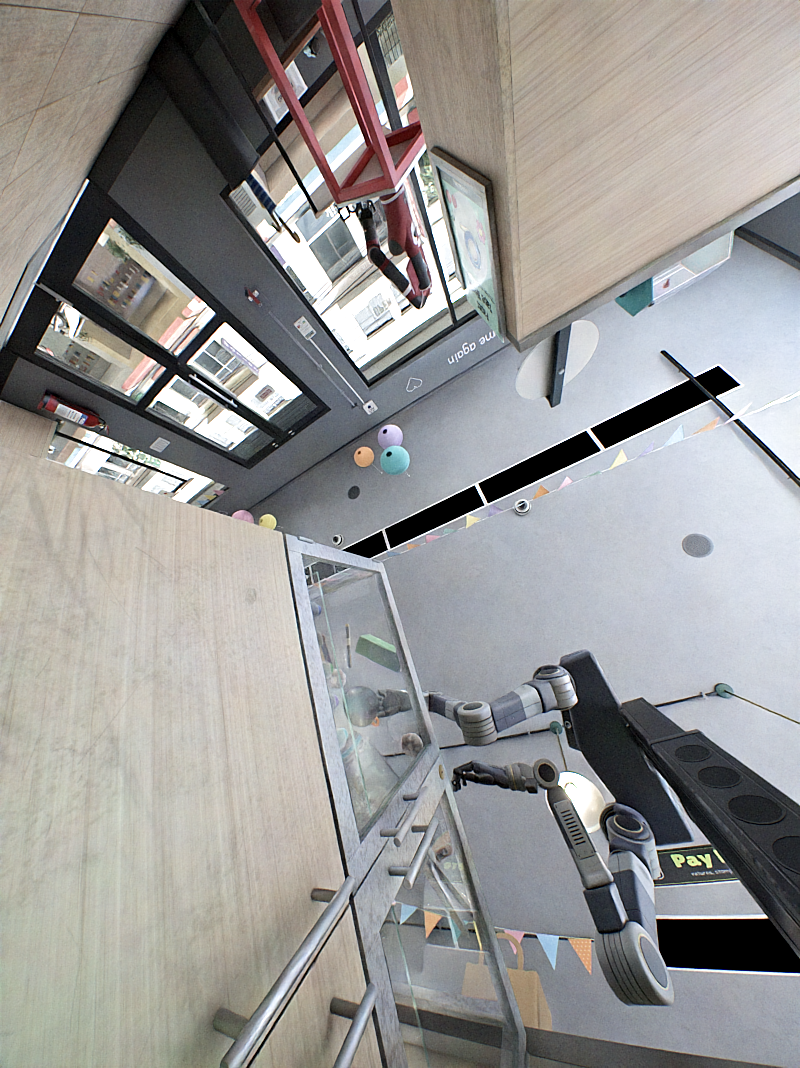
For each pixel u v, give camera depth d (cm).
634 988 38.8
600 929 45.8
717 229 61.2
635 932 43.0
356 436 380.8
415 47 48.5
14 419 208.5
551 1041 42.9
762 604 173.7
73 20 33.7
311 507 400.2
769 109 43.8
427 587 293.2
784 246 203.1
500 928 182.4
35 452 213.5
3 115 32.1
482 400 315.4
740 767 41.7
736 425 202.2
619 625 210.3
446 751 245.3
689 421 218.0
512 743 223.7
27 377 199.9
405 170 108.8
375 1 108.9
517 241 55.7
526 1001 57.4
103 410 243.2
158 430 280.5
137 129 122.0
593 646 215.0
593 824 123.8
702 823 44.1
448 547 293.2
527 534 259.9
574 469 253.3
